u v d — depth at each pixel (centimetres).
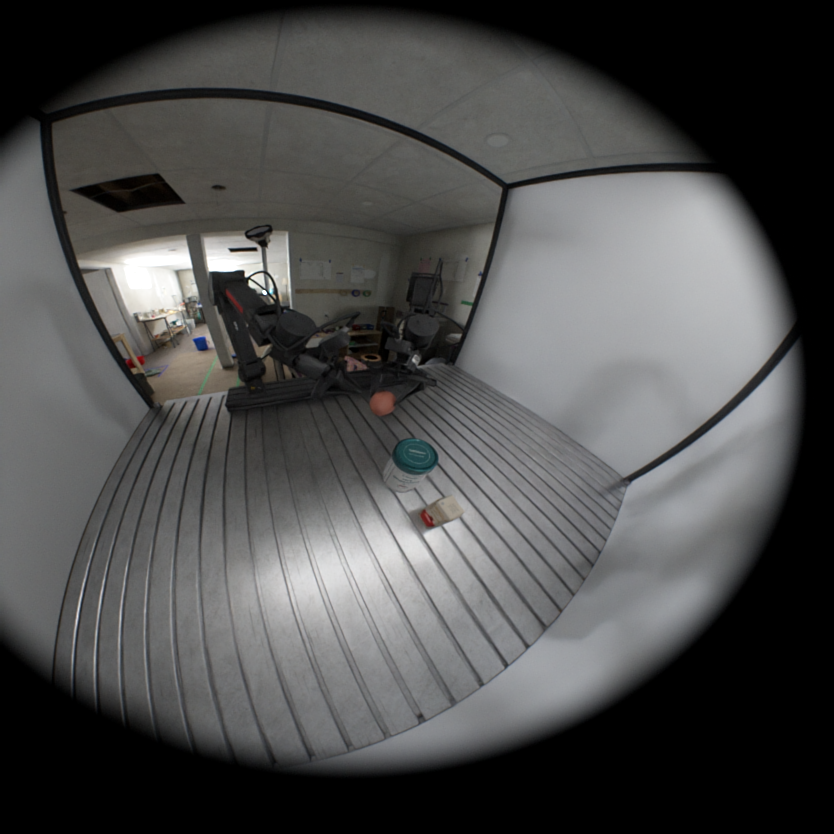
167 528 24.8
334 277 228.3
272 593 19.0
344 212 141.8
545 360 55.6
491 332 74.6
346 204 122.8
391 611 17.3
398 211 130.1
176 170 48.1
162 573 17.7
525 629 11.0
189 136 28.5
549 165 32.0
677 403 19.3
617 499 26.9
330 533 29.2
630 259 21.6
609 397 37.0
